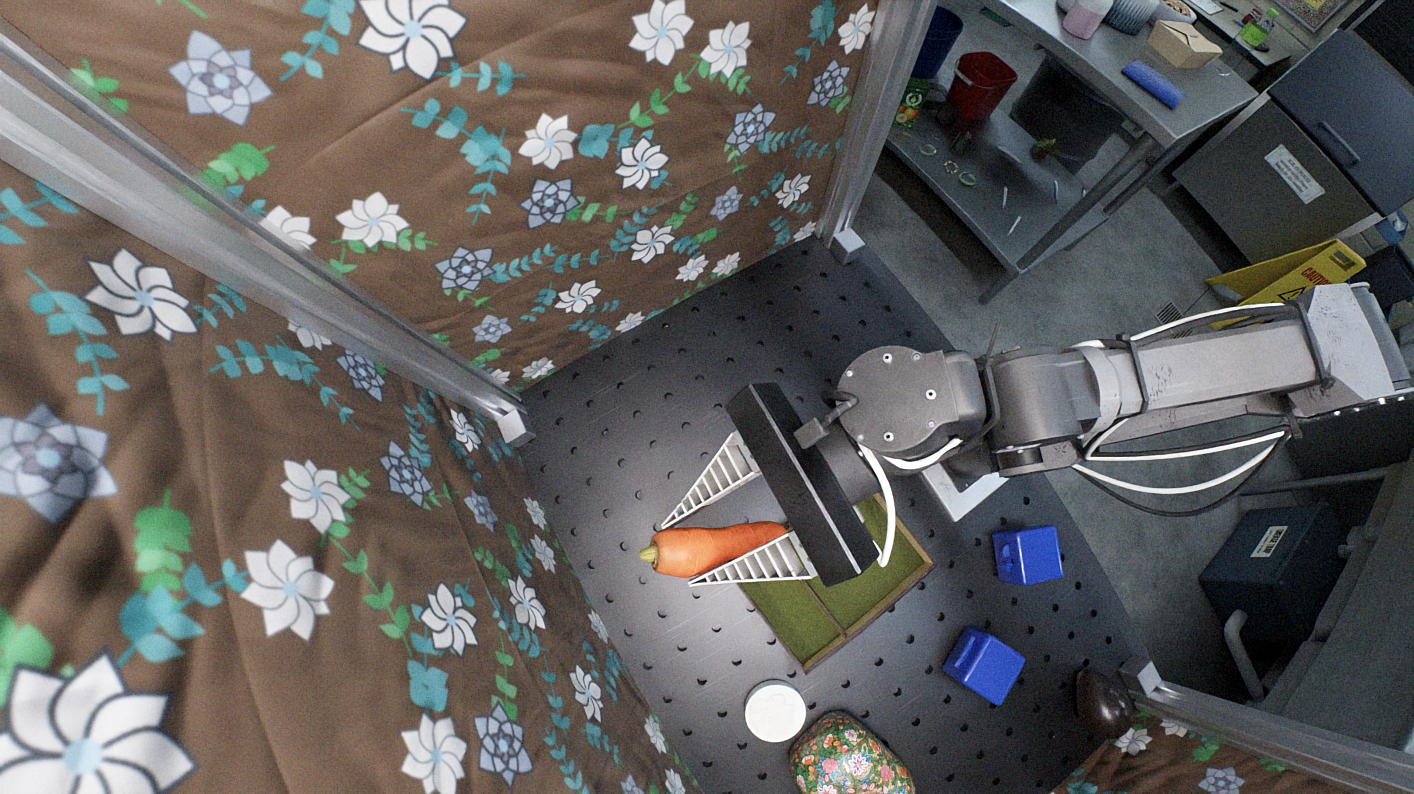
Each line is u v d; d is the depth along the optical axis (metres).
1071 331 1.416
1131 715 0.358
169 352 0.142
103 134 0.100
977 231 1.292
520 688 0.281
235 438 0.165
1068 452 0.346
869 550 0.211
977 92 1.305
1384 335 0.123
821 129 0.429
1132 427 0.296
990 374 0.206
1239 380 0.159
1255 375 0.155
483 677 0.252
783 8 0.271
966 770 0.418
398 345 0.333
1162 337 0.179
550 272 0.422
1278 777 0.206
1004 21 2.062
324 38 0.150
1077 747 0.407
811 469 0.222
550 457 0.570
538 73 0.237
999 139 1.401
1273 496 1.144
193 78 0.124
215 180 0.168
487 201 0.306
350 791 0.125
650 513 0.541
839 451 0.260
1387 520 0.531
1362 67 0.617
